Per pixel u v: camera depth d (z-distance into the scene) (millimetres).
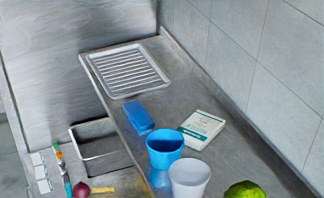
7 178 3240
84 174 1998
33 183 1985
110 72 1667
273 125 1215
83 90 1986
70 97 1993
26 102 1942
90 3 1700
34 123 2039
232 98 1407
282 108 1150
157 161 1236
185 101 1496
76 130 2038
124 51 1775
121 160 1949
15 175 3256
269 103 1204
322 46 940
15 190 3140
